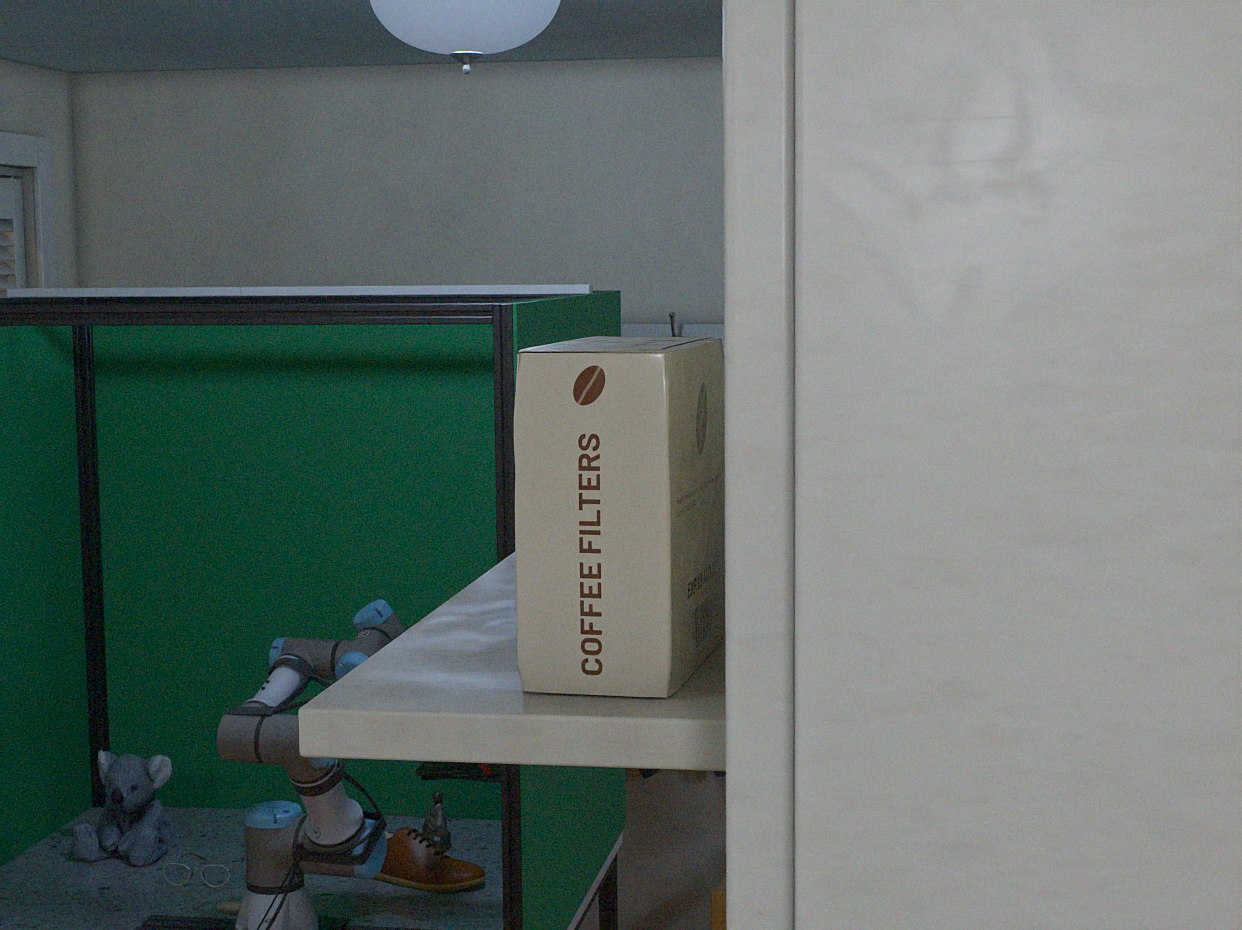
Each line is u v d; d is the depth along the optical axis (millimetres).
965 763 417
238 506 3785
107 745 3880
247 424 3763
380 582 3753
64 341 3740
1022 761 415
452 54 2609
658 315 4059
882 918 423
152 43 3633
